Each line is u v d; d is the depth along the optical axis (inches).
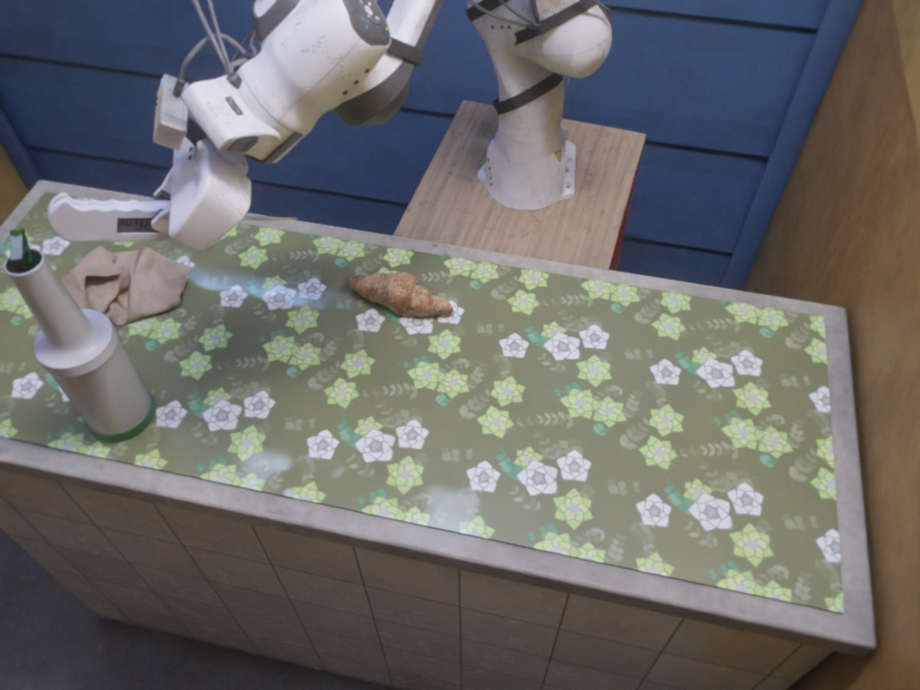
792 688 45.56
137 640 68.68
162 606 61.96
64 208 31.25
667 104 67.52
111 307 45.92
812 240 57.78
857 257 47.45
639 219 78.67
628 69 65.77
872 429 40.59
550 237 55.75
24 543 56.66
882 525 37.38
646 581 36.97
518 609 44.71
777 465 40.50
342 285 48.17
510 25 47.55
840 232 51.57
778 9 58.84
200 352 45.11
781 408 42.60
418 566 42.93
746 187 72.82
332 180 83.87
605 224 56.52
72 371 36.43
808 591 36.50
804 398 42.98
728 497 39.42
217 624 62.54
